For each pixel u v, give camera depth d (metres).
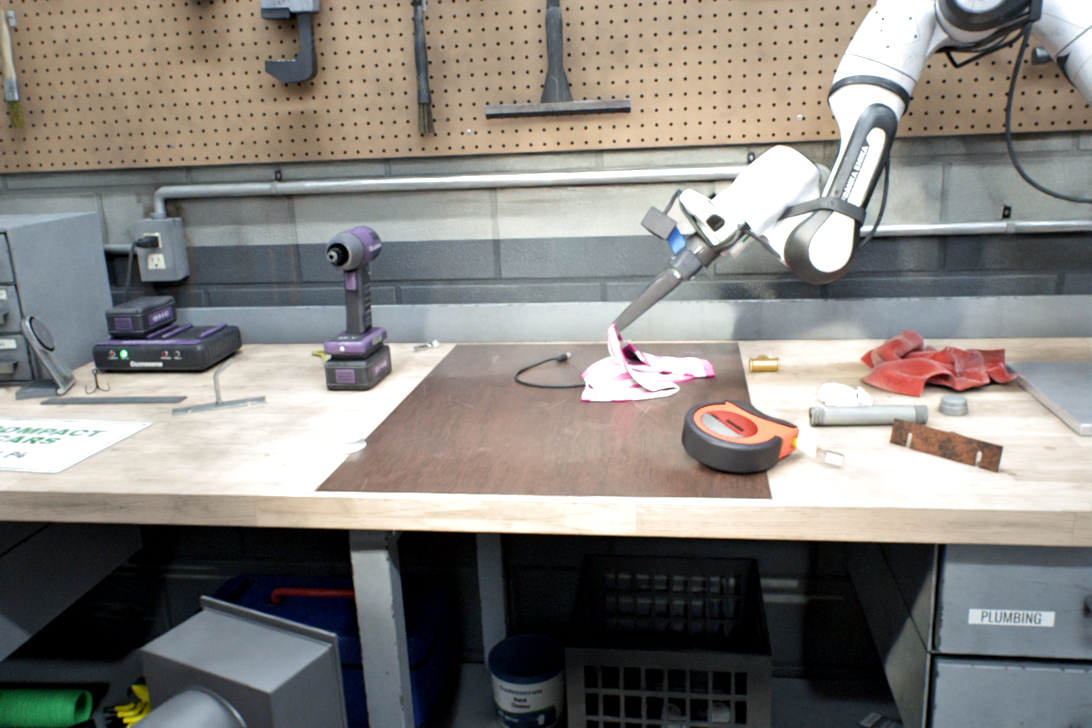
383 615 1.172
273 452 1.245
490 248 1.767
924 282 1.666
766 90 1.599
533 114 1.635
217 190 1.791
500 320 1.783
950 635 1.056
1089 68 1.199
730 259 1.706
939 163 1.609
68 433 1.358
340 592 1.797
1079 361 1.492
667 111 1.632
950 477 1.061
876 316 1.676
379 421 1.354
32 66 1.783
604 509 1.045
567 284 1.763
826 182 1.621
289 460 1.212
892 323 1.675
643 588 1.909
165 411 1.450
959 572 1.035
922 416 1.226
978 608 1.043
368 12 1.663
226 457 1.234
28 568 1.506
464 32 1.648
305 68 1.645
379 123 1.713
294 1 1.616
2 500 1.163
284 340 1.861
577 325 1.763
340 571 2.005
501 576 1.855
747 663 1.464
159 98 1.762
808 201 1.312
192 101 1.754
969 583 1.036
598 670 1.510
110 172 1.840
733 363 1.567
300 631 0.826
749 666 1.465
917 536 1.000
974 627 1.049
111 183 1.846
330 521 1.102
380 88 1.696
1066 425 1.209
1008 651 1.051
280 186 1.770
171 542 2.049
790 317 1.700
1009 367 1.427
